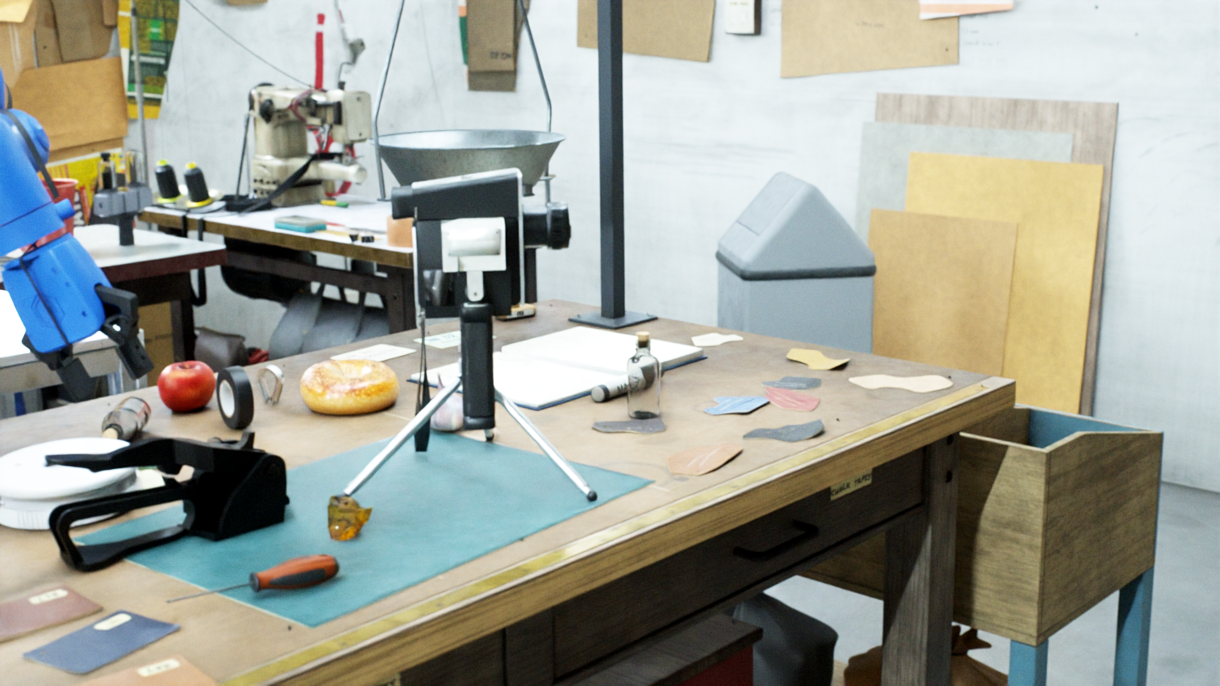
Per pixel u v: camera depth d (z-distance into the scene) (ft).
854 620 10.922
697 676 6.687
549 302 8.096
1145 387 13.940
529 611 4.309
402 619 4.007
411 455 5.422
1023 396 14.409
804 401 6.091
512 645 4.564
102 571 4.360
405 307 12.082
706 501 4.916
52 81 15.355
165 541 4.561
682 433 5.679
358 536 4.616
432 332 7.401
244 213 13.798
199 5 16.581
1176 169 13.409
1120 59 13.581
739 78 16.437
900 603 6.538
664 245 17.555
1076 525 6.856
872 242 15.391
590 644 4.851
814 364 6.698
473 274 4.859
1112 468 7.077
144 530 4.682
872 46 15.236
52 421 5.901
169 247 11.969
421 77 19.083
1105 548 7.145
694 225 17.204
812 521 5.742
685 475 5.186
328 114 13.661
